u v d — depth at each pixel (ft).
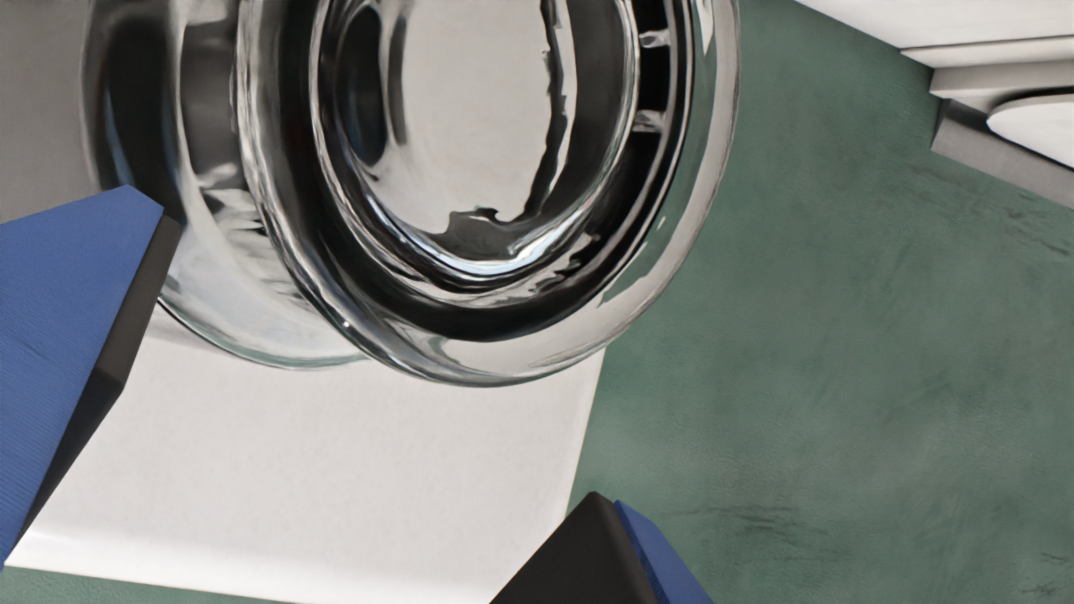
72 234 0.255
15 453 0.169
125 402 1.161
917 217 4.613
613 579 0.276
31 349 0.199
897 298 4.625
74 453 0.217
